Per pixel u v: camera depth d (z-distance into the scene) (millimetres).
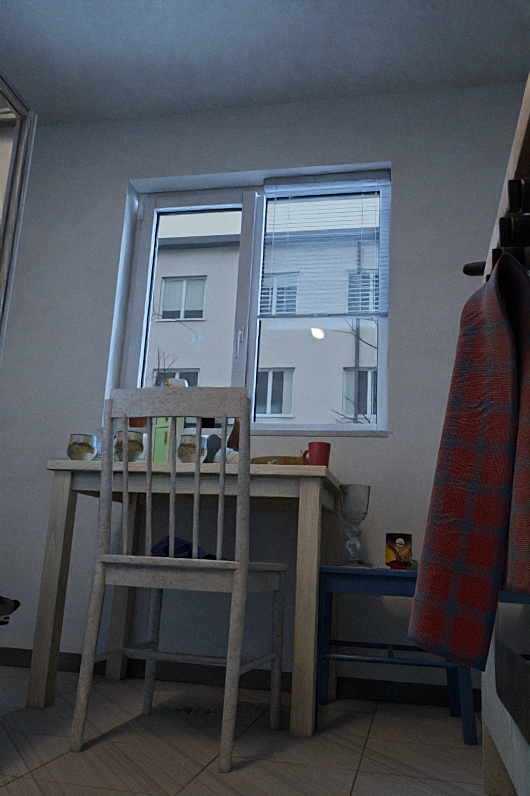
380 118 3000
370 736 1918
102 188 3216
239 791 1402
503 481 588
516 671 841
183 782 1439
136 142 3238
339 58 2824
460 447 633
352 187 3082
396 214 2877
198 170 3130
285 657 2550
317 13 2600
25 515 2903
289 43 2757
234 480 2104
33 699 2052
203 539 2720
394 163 2935
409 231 2847
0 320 1504
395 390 2701
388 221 3007
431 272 2785
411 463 2622
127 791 1369
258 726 1968
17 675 2563
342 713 2202
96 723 1902
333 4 2555
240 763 1599
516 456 580
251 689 2534
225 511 2728
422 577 625
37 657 2080
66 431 2957
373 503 2616
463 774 1604
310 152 3032
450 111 2938
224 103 3140
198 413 1721
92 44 2819
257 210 3154
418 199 2872
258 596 2623
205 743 1755
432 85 2953
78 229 3190
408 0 2519
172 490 1729
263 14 2618
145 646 1997
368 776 1551
